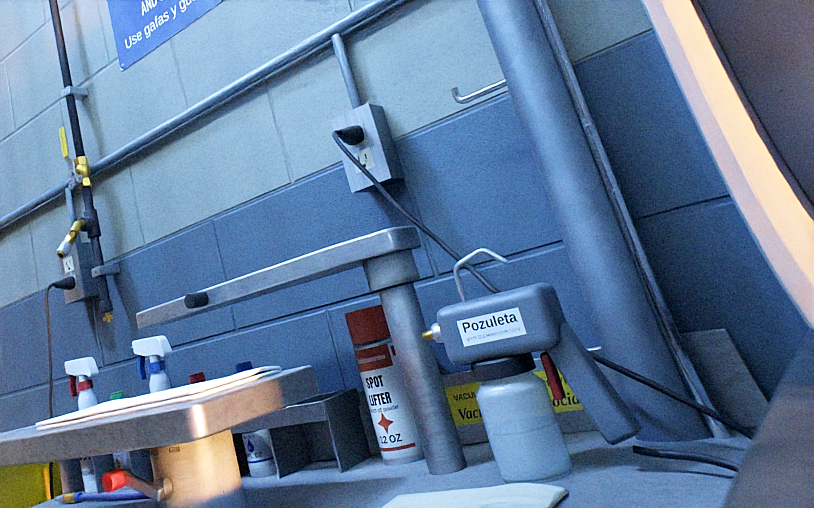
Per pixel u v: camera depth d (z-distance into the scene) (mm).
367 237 910
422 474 874
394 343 906
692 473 656
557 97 860
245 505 871
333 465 1073
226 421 766
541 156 866
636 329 784
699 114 463
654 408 767
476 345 764
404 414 973
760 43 762
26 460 951
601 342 816
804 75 741
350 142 1070
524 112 884
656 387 734
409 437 964
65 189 1646
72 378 1508
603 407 688
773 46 755
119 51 1571
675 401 761
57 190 1668
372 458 1050
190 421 742
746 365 779
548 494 644
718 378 791
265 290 1030
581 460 756
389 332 1010
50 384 1487
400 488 834
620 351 792
